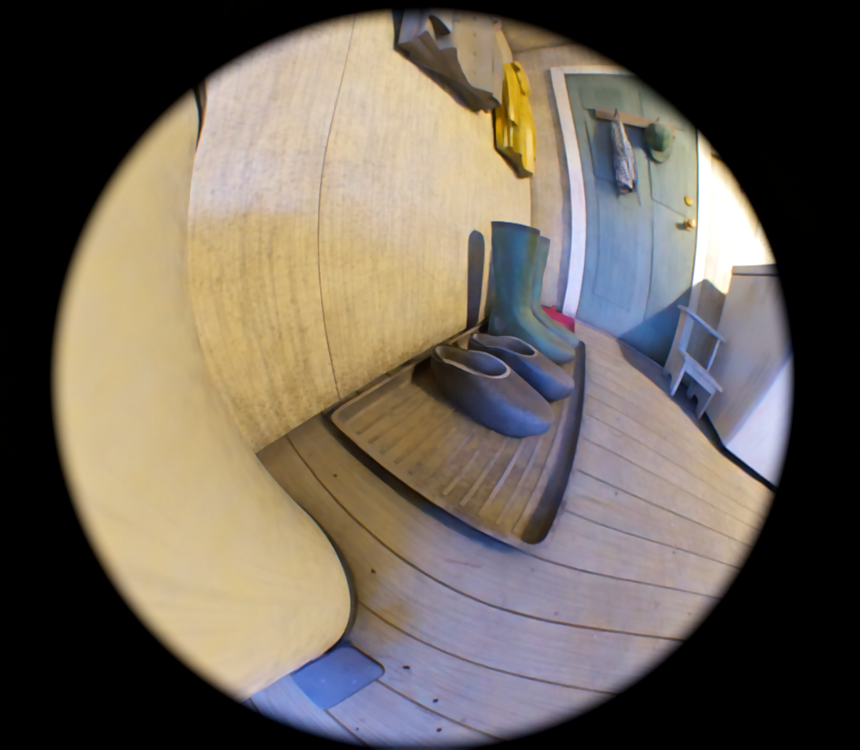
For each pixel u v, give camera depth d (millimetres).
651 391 448
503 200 569
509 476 275
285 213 169
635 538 116
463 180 377
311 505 228
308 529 131
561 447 310
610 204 449
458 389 383
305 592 60
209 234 95
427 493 233
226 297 162
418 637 85
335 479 270
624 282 659
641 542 102
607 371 543
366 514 231
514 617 95
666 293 443
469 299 638
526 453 307
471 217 475
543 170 601
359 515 229
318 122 83
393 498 255
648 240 387
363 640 73
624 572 78
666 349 567
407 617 112
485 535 209
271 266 198
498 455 306
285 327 255
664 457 219
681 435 242
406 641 79
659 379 527
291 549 78
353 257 294
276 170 110
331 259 266
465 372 360
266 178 109
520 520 214
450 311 579
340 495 250
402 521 227
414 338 502
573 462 253
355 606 110
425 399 412
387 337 432
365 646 65
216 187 59
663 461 211
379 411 384
